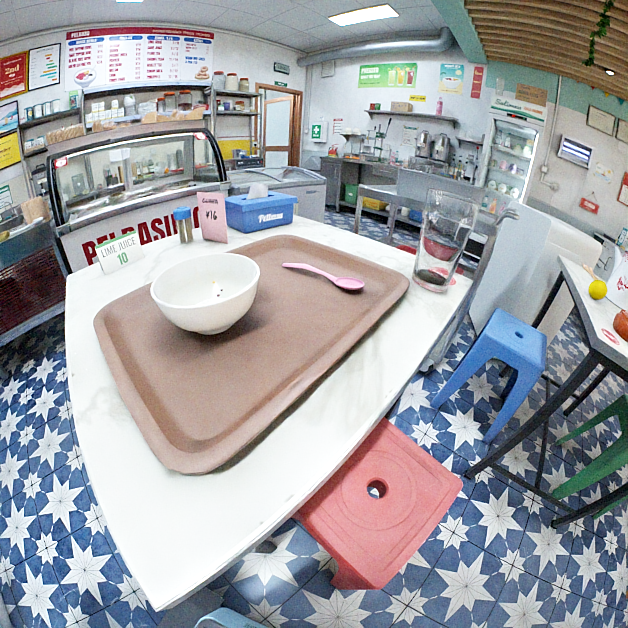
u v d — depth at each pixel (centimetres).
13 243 67.0
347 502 36.4
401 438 46.8
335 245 50.1
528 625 22.5
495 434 82.0
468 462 80.6
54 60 81.2
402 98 264.0
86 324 25.8
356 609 41.3
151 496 12.5
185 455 13.9
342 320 29.7
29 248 76.0
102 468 13.0
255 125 331.1
